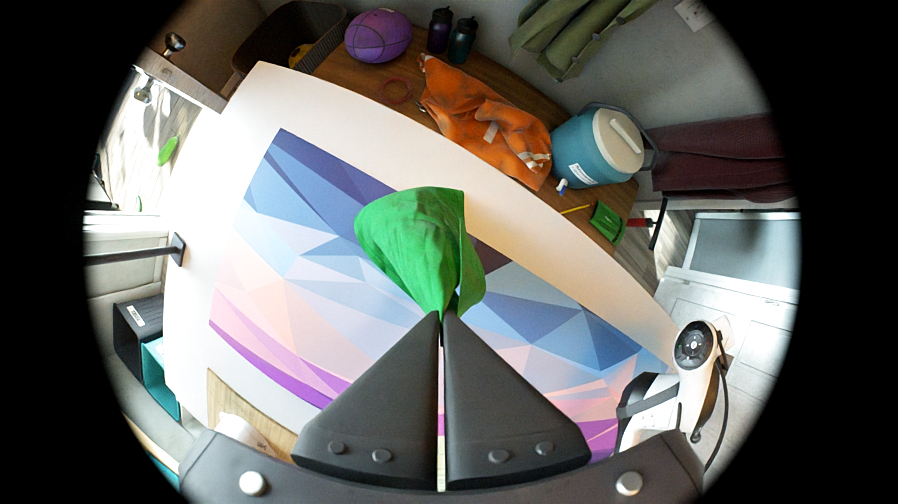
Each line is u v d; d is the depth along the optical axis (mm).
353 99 381
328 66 701
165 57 179
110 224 493
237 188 366
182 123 967
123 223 586
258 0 623
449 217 320
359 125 387
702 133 327
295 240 388
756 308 521
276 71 353
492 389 73
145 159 913
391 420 58
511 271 430
